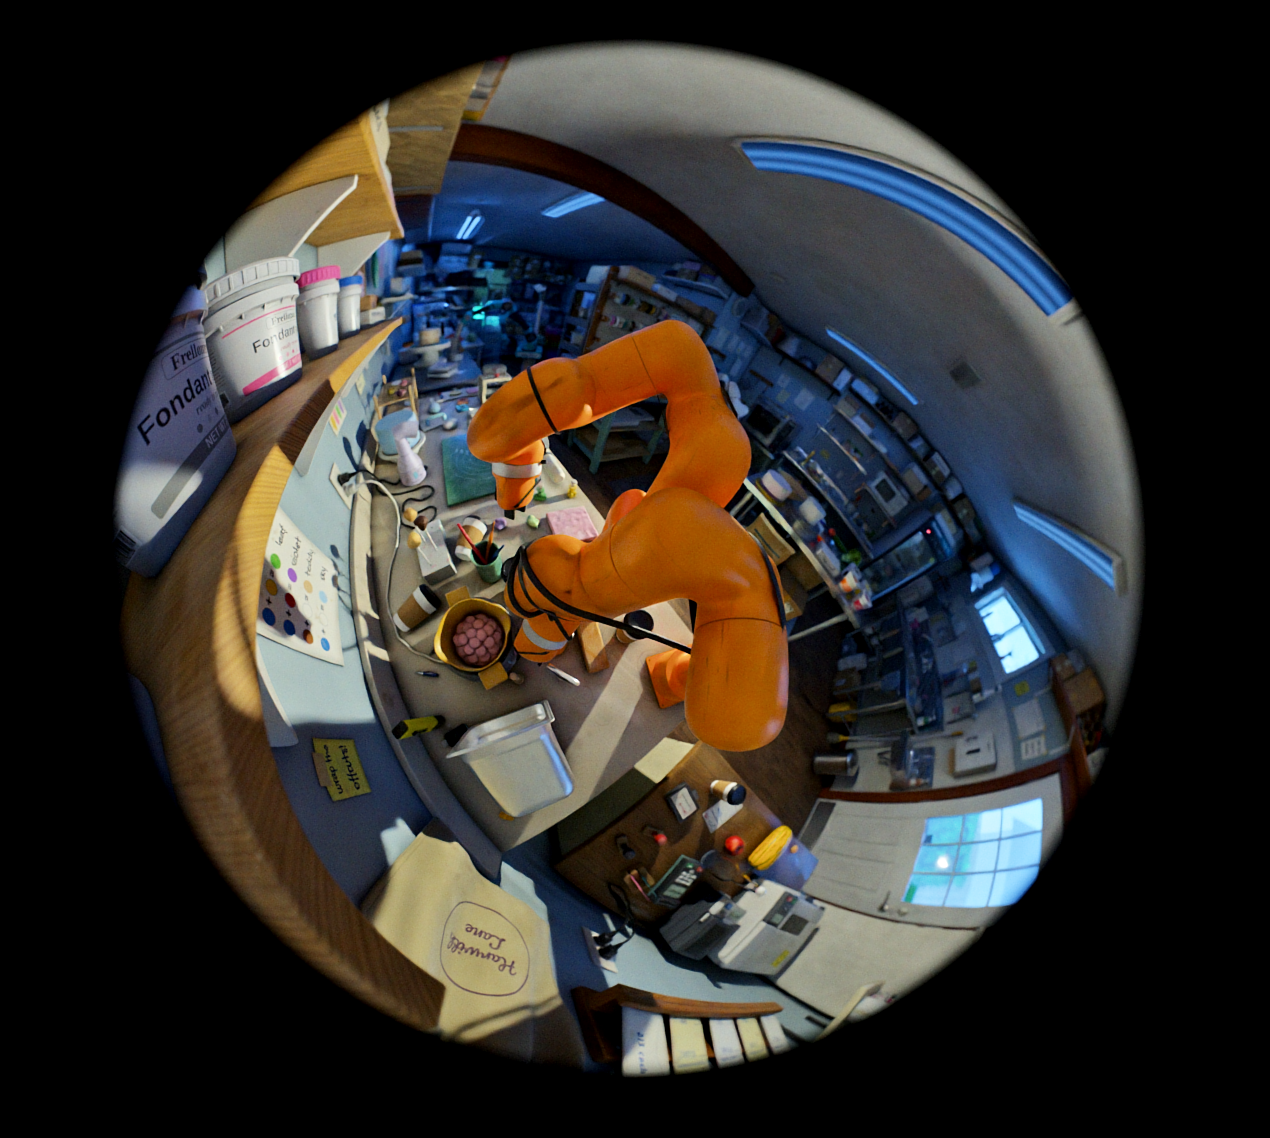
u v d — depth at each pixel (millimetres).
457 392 851
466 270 1497
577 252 1761
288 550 115
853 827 512
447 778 240
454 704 328
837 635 2241
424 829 109
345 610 237
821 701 1614
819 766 1128
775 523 3018
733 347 2170
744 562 145
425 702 304
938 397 527
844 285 447
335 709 120
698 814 405
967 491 821
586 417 224
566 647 478
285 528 111
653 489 219
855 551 1225
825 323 1081
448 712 315
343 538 287
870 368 1164
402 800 126
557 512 645
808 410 2332
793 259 517
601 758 368
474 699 351
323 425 141
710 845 342
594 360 186
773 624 140
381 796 99
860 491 2210
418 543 333
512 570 215
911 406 1001
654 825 368
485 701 357
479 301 2033
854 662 1765
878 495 1805
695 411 186
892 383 1017
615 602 186
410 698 293
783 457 2414
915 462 1428
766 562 159
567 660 464
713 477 184
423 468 543
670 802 405
